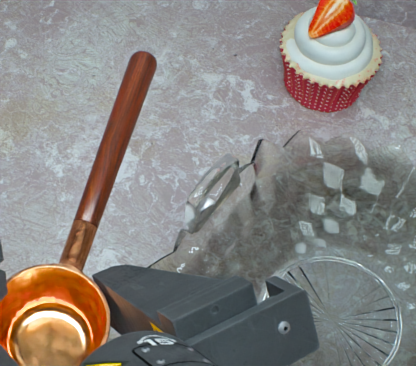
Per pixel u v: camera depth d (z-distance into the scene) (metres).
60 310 0.454
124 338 0.339
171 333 0.369
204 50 0.706
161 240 0.636
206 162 0.663
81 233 0.436
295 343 0.374
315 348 0.379
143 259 0.630
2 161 0.661
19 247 0.632
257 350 0.368
